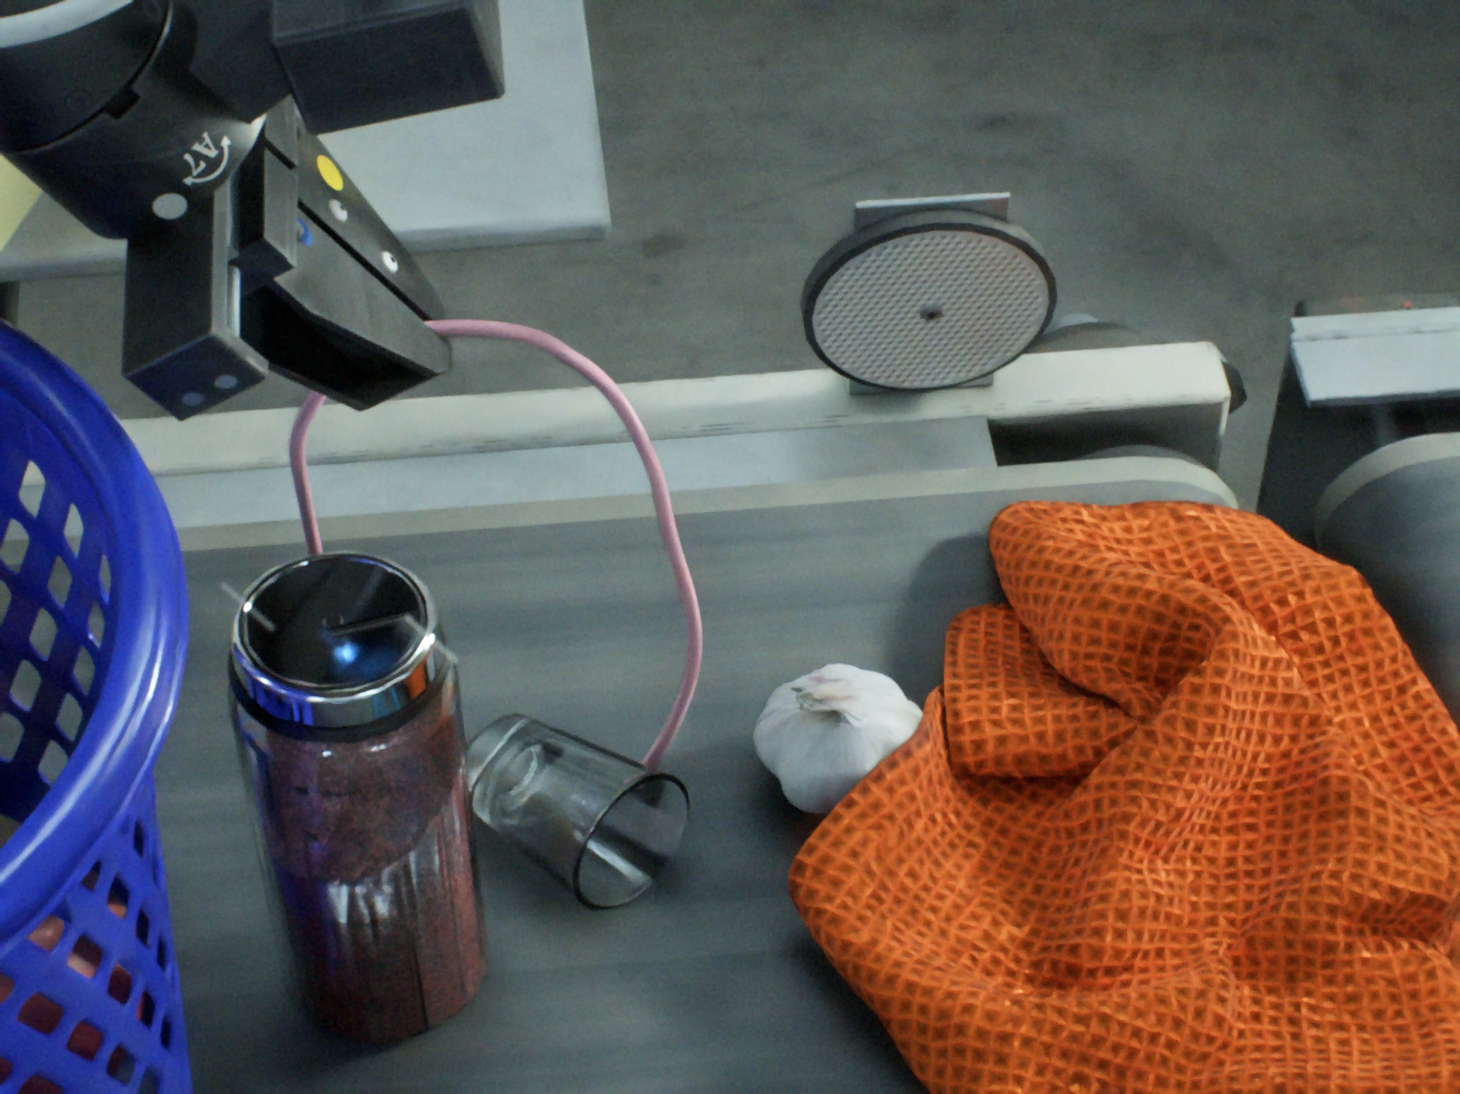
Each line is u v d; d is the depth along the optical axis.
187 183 0.770
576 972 0.970
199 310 0.750
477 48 0.738
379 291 0.831
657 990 0.966
